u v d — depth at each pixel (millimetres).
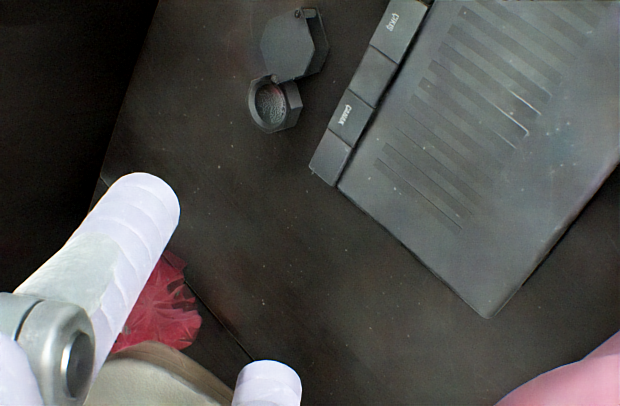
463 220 241
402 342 315
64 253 83
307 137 318
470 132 229
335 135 268
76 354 66
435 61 230
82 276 79
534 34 204
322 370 356
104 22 412
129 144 412
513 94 215
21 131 428
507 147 221
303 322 355
